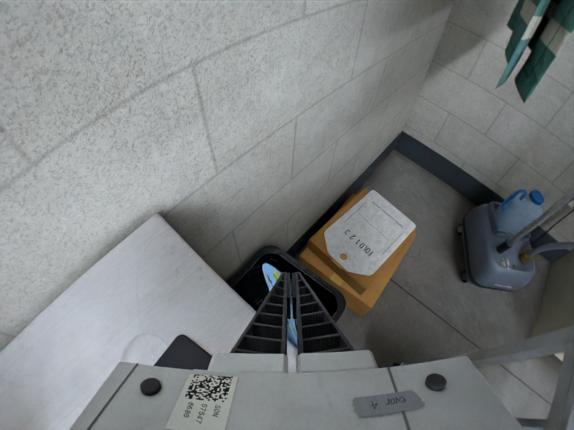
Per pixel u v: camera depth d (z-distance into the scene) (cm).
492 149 118.2
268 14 33.1
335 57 52.2
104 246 35.7
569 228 106.1
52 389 24.0
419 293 117.5
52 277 30.5
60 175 24.9
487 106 107.6
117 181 31.6
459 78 109.3
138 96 27.2
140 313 29.9
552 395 87.4
